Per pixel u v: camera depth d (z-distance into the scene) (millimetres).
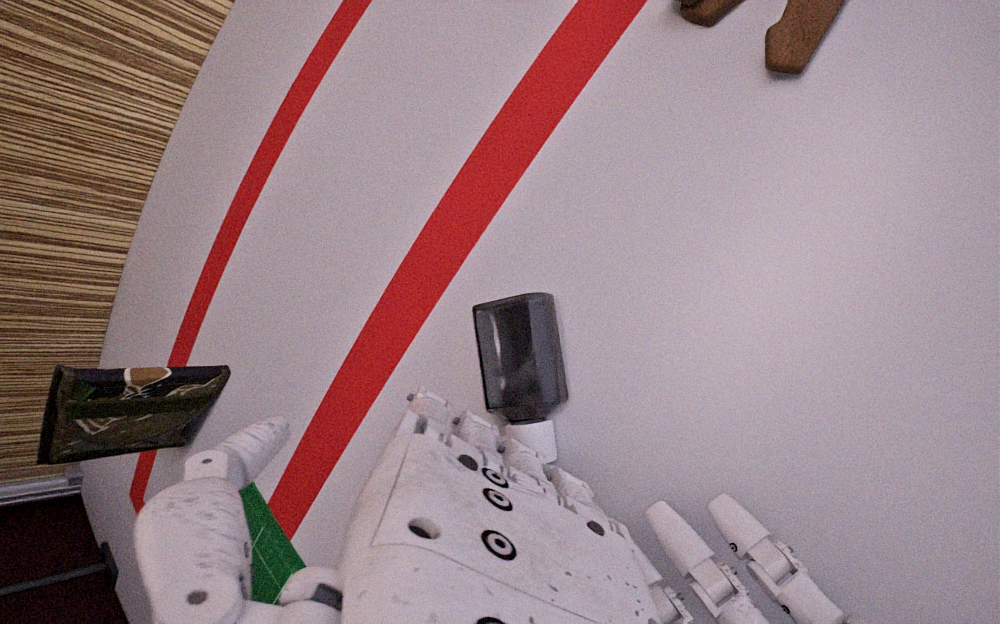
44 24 330
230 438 125
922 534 164
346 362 328
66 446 324
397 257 308
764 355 204
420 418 145
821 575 184
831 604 125
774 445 200
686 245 222
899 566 168
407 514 86
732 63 211
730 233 212
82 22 357
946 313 165
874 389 179
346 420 327
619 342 237
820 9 177
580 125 250
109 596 681
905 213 174
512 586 81
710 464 213
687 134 222
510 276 268
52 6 326
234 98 433
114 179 491
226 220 421
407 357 302
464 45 290
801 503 192
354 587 72
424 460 107
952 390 162
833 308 189
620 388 236
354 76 340
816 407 191
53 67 362
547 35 261
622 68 239
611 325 239
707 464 214
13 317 478
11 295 462
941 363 165
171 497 91
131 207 531
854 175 185
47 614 578
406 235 305
